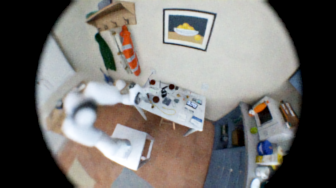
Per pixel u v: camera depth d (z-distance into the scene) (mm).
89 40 978
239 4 244
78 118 154
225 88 810
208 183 626
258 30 290
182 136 1310
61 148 671
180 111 852
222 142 1064
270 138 342
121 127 735
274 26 192
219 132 1192
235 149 593
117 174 762
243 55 485
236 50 491
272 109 406
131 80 1510
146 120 1493
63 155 603
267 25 224
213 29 465
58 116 554
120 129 718
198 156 1060
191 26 508
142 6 479
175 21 518
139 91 602
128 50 778
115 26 689
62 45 545
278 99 492
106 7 381
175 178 825
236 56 524
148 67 1062
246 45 418
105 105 1557
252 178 240
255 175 247
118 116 1491
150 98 957
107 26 706
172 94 1017
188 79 951
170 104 911
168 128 1408
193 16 442
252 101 731
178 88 1027
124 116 1507
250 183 219
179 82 1049
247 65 519
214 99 1011
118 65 1305
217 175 597
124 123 1404
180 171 902
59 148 646
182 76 954
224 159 672
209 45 574
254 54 424
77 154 759
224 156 699
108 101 314
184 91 1027
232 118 1024
